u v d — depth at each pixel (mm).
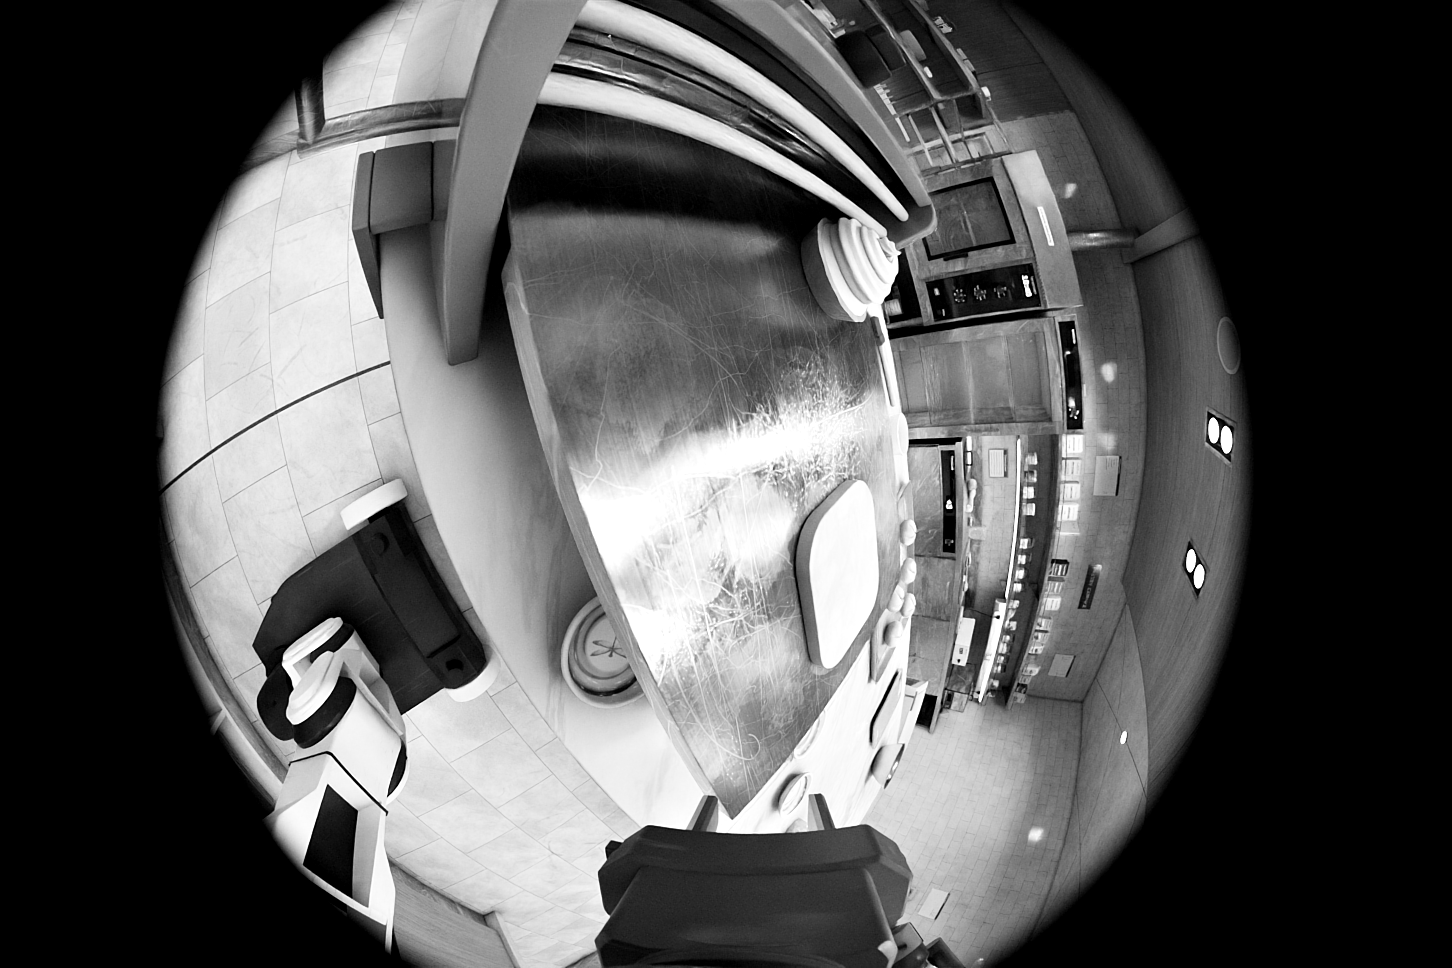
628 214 125
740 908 51
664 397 141
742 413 173
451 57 52
